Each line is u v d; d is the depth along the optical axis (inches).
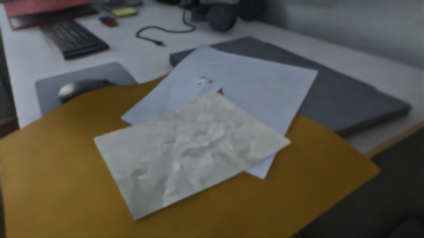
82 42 26.57
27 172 13.29
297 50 22.41
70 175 12.59
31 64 24.57
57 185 12.23
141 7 38.62
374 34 21.09
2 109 62.43
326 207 10.42
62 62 24.37
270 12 28.82
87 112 16.08
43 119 16.24
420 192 21.58
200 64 19.45
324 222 30.95
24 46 28.81
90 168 12.73
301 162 11.51
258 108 14.37
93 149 14.00
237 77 17.42
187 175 11.75
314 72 17.22
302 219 10.20
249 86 16.35
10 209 11.79
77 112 16.08
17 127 63.04
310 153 11.77
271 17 28.90
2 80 58.90
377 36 20.96
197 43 25.51
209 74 18.03
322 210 10.36
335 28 23.50
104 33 30.25
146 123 15.53
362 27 21.67
